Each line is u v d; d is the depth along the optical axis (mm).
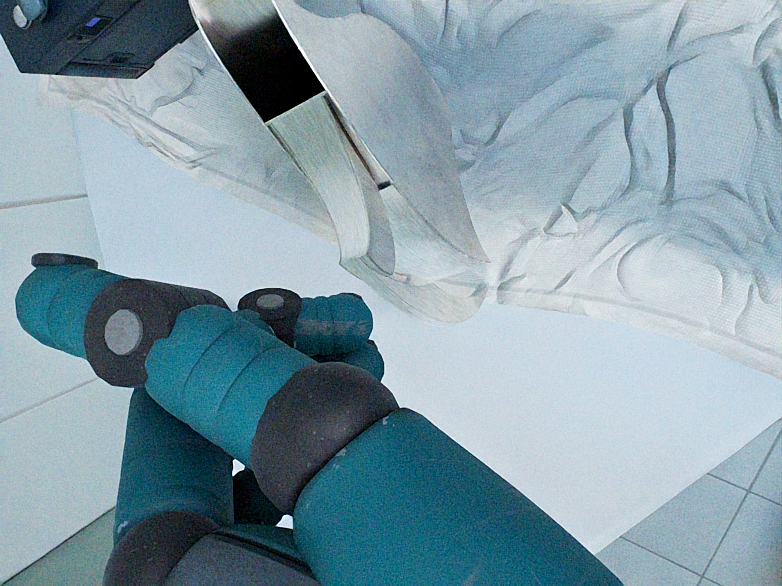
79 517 733
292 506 85
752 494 1147
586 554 78
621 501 291
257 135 320
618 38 243
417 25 273
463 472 80
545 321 284
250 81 202
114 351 99
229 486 105
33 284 109
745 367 255
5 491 621
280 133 203
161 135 345
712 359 259
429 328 309
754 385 256
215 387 91
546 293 279
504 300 288
